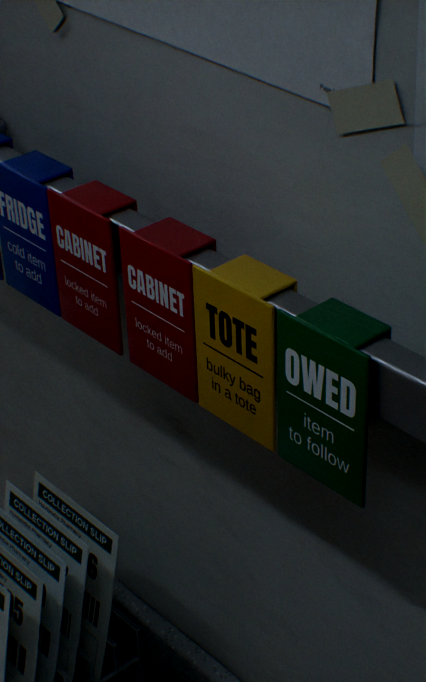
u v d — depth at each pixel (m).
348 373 0.442
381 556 0.546
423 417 0.426
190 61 0.514
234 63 0.491
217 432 0.609
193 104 0.524
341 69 0.448
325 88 0.458
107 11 0.542
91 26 0.558
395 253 0.466
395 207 0.456
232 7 0.479
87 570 0.710
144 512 0.700
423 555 0.523
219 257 0.499
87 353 0.679
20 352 0.742
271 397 0.483
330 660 0.611
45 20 0.580
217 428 0.608
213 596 0.677
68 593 0.699
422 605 0.537
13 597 0.678
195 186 0.545
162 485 0.672
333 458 0.468
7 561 0.675
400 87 0.432
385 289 0.477
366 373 0.434
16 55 0.616
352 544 0.559
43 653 0.698
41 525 0.706
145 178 0.572
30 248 0.586
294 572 0.605
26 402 0.763
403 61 0.426
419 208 0.444
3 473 0.833
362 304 0.491
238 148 0.512
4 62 0.627
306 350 0.455
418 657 0.554
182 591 0.702
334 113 0.458
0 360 0.768
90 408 0.701
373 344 0.441
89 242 0.543
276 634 0.641
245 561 0.636
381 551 0.544
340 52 0.445
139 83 0.547
